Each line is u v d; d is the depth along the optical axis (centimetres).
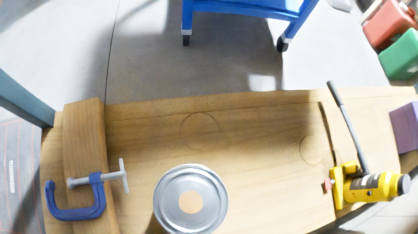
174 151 38.6
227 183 38.0
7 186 36.6
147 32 71.1
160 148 38.4
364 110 49.9
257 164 40.1
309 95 47.8
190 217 24.7
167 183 25.7
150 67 66.1
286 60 75.9
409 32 62.6
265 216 36.6
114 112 39.3
